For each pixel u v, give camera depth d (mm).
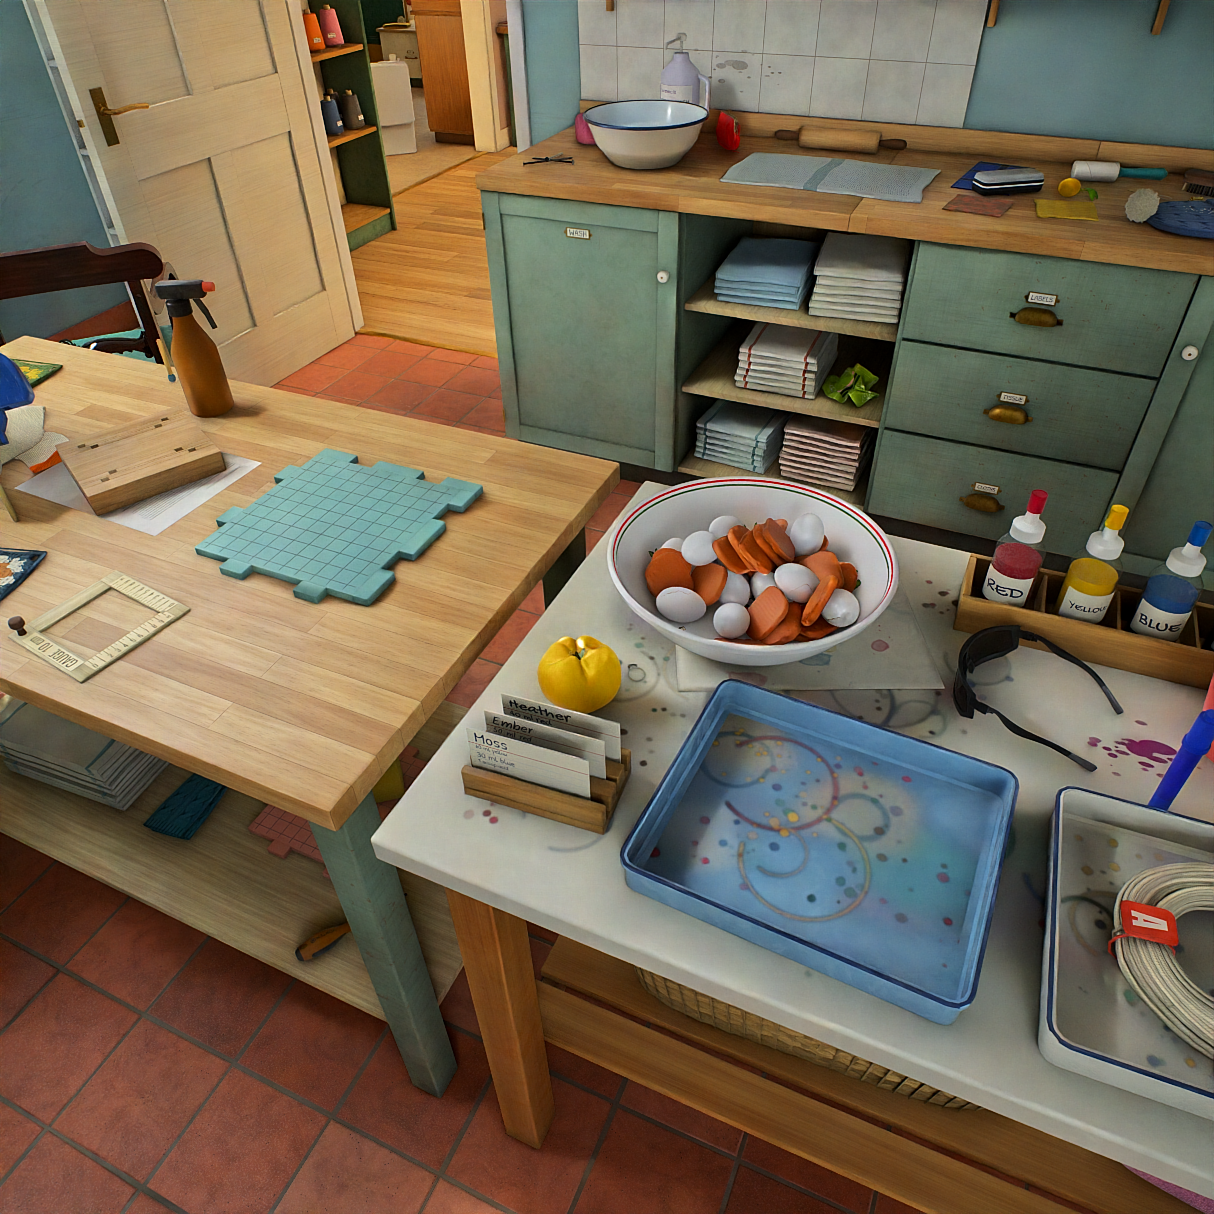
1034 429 2170
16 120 3230
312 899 1488
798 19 2411
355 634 1057
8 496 1307
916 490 2399
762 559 1061
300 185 3289
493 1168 1370
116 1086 1471
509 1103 1303
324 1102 1448
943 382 2194
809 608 1004
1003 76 2307
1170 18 2101
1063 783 893
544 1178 1358
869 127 2486
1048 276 1956
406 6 7785
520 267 2498
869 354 2672
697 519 1177
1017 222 1978
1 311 3359
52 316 3548
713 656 973
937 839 841
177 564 1170
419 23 5885
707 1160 1372
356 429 1437
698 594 1082
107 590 1129
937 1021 710
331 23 4142
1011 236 1927
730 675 1018
